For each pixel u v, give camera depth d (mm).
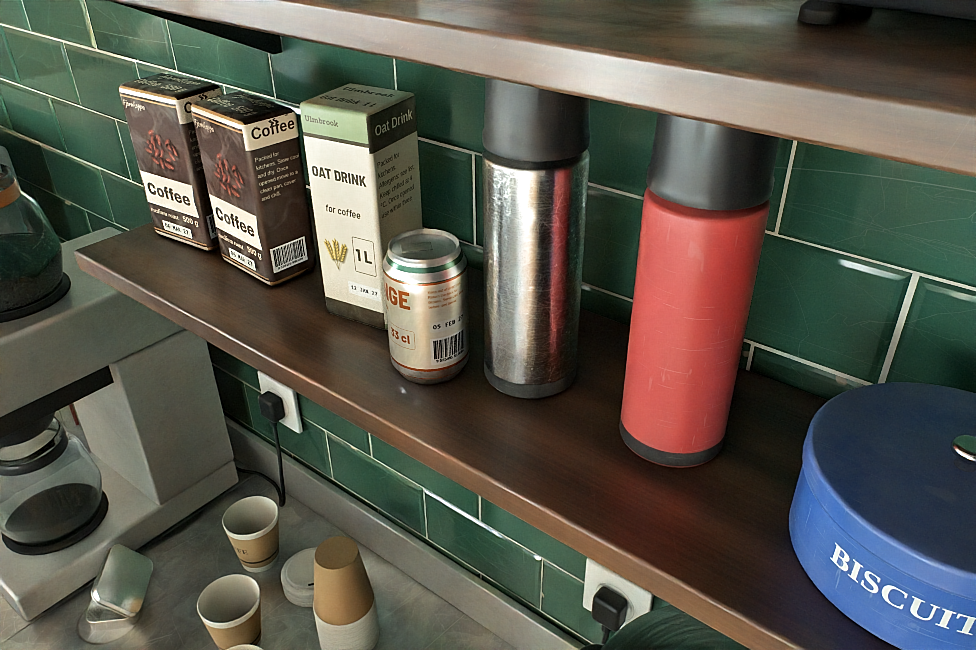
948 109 279
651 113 618
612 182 668
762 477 548
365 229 662
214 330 720
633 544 497
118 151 1211
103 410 1185
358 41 447
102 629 1094
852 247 564
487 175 545
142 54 1048
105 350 1053
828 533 446
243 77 931
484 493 560
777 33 380
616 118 639
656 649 609
